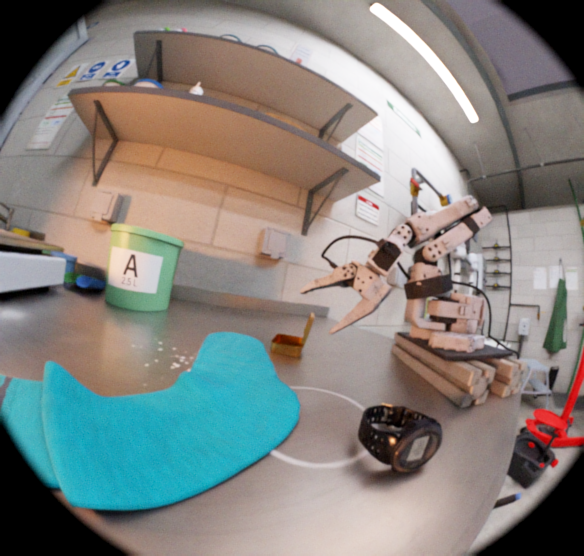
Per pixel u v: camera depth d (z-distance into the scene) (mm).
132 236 244
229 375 152
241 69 413
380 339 410
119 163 374
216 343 224
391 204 927
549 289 1095
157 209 453
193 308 404
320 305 687
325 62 764
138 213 424
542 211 1202
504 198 2003
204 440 68
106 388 70
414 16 366
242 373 162
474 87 743
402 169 1011
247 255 585
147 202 436
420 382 179
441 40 476
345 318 239
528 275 1430
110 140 341
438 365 168
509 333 1552
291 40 651
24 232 154
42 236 229
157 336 191
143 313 256
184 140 422
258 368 181
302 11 550
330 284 264
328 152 449
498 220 1914
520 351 1288
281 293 638
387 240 216
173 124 348
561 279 890
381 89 1019
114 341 134
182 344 195
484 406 101
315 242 700
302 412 120
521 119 673
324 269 718
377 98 969
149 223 443
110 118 253
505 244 1804
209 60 352
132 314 231
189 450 57
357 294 797
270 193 620
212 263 535
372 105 928
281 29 614
